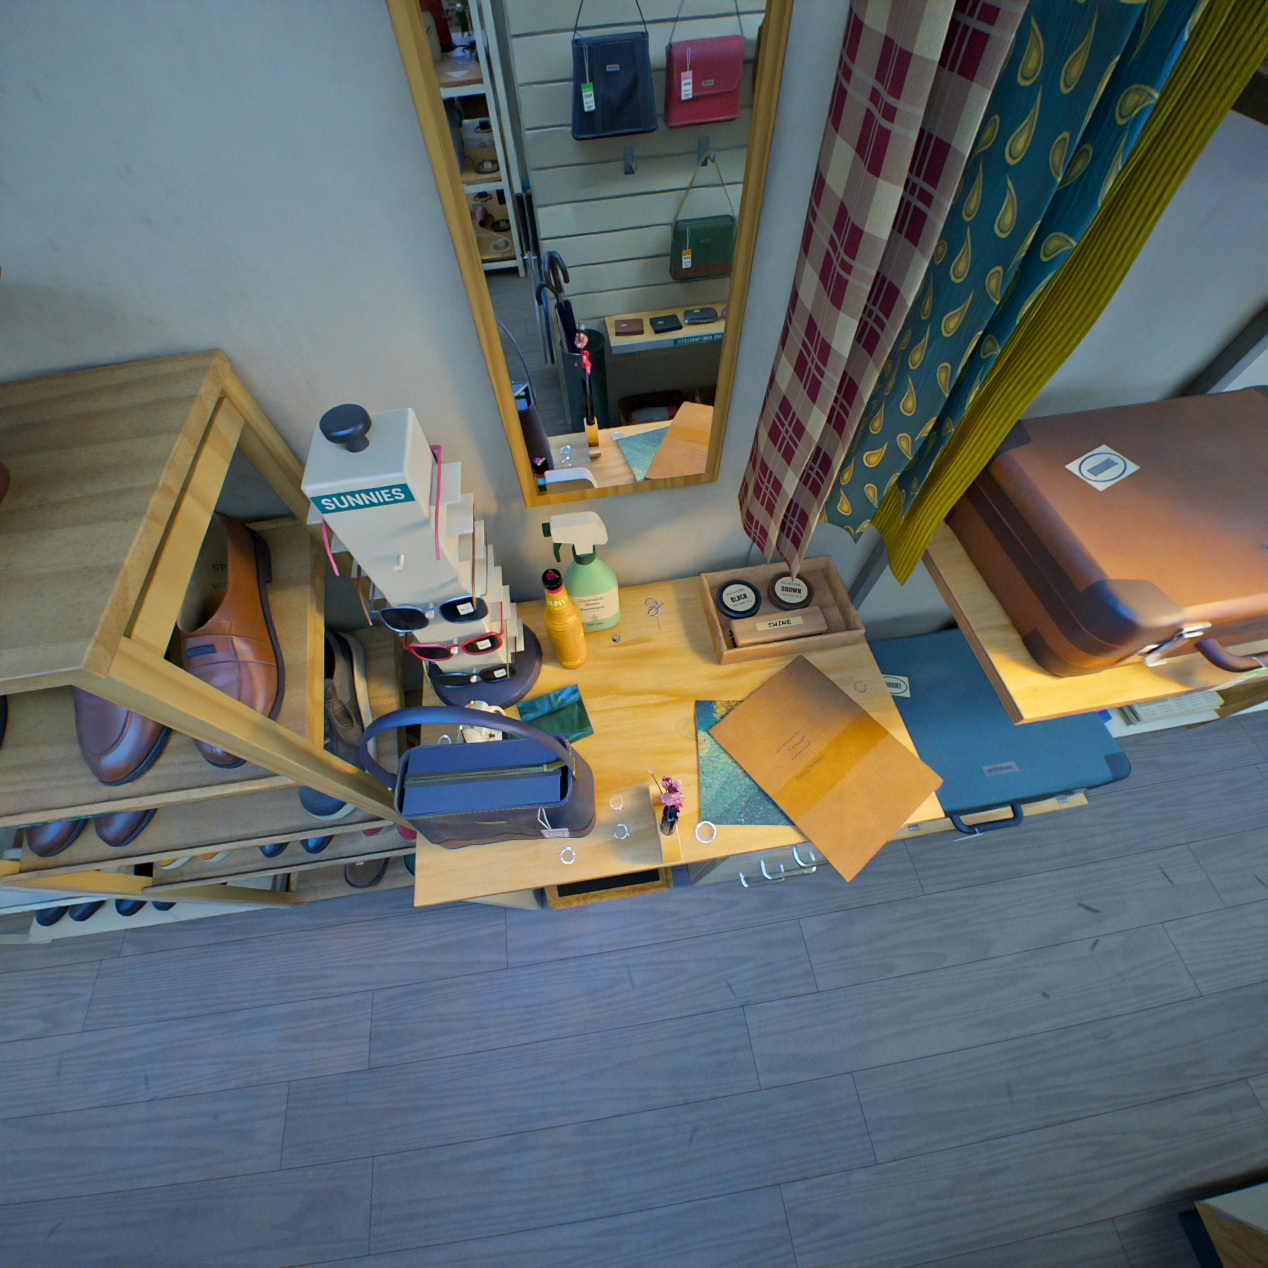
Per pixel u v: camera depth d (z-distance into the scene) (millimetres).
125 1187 1189
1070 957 1338
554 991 1361
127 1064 1314
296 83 355
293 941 1448
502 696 815
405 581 576
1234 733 1610
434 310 502
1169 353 672
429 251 458
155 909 1440
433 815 570
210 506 452
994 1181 1130
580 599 797
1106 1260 1053
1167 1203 1090
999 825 1029
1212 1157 1123
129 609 347
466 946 1424
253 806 812
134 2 311
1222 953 1319
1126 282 576
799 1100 1223
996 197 380
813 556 965
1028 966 1334
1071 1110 1183
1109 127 320
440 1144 1213
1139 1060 1221
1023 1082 1215
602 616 848
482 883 696
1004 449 603
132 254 424
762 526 662
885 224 336
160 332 479
